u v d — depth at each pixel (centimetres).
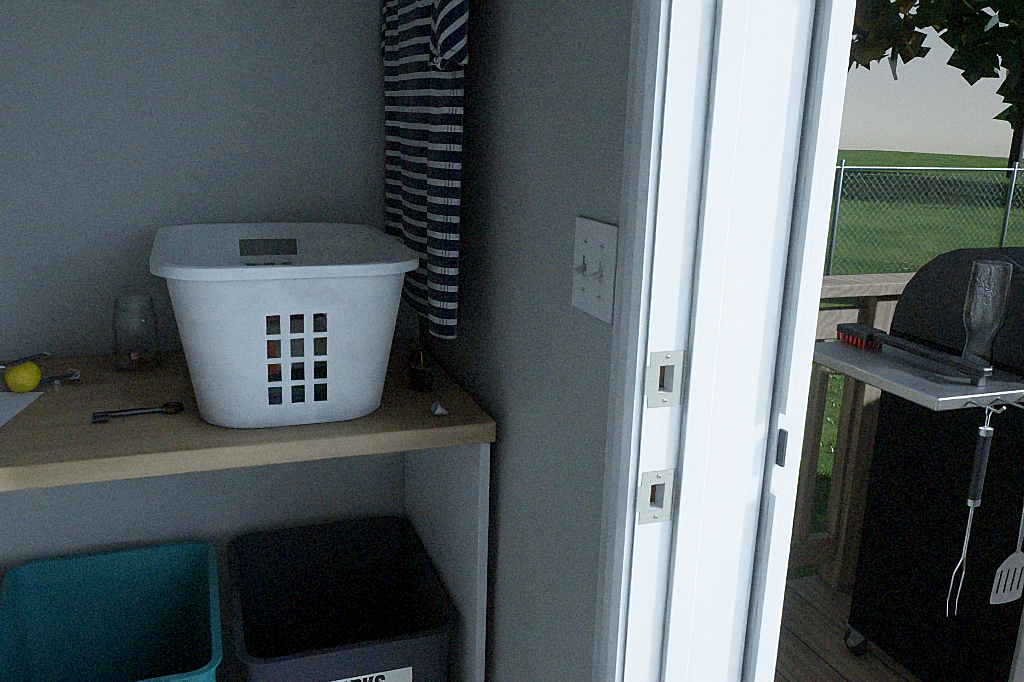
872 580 222.7
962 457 193.8
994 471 186.1
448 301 141.7
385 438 133.7
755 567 107.3
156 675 183.8
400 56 156.9
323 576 191.9
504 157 133.3
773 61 90.1
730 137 89.4
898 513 212.9
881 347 197.9
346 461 194.3
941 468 199.6
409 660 152.3
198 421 135.9
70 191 162.4
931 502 202.9
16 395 145.3
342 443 131.6
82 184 162.8
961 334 192.1
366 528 192.9
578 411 112.4
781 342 99.8
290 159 174.3
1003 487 184.2
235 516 188.7
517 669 141.9
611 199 99.9
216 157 169.5
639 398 95.4
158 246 138.2
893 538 215.0
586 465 111.0
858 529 263.0
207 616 182.7
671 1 85.0
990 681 190.8
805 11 89.9
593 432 108.4
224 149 169.6
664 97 87.3
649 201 89.9
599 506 108.0
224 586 191.9
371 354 135.8
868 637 225.4
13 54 154.0
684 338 94.9
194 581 182.2
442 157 137.1
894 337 191.1
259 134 171.1
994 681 189.3
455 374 166.6
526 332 128.7
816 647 237.2
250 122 170.0
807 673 225.8
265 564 186.8
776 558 106.6
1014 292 179.0
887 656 234.0
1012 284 179.3
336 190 178.8
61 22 155.3
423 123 147.9
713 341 94.9
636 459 97.3
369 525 193.0
